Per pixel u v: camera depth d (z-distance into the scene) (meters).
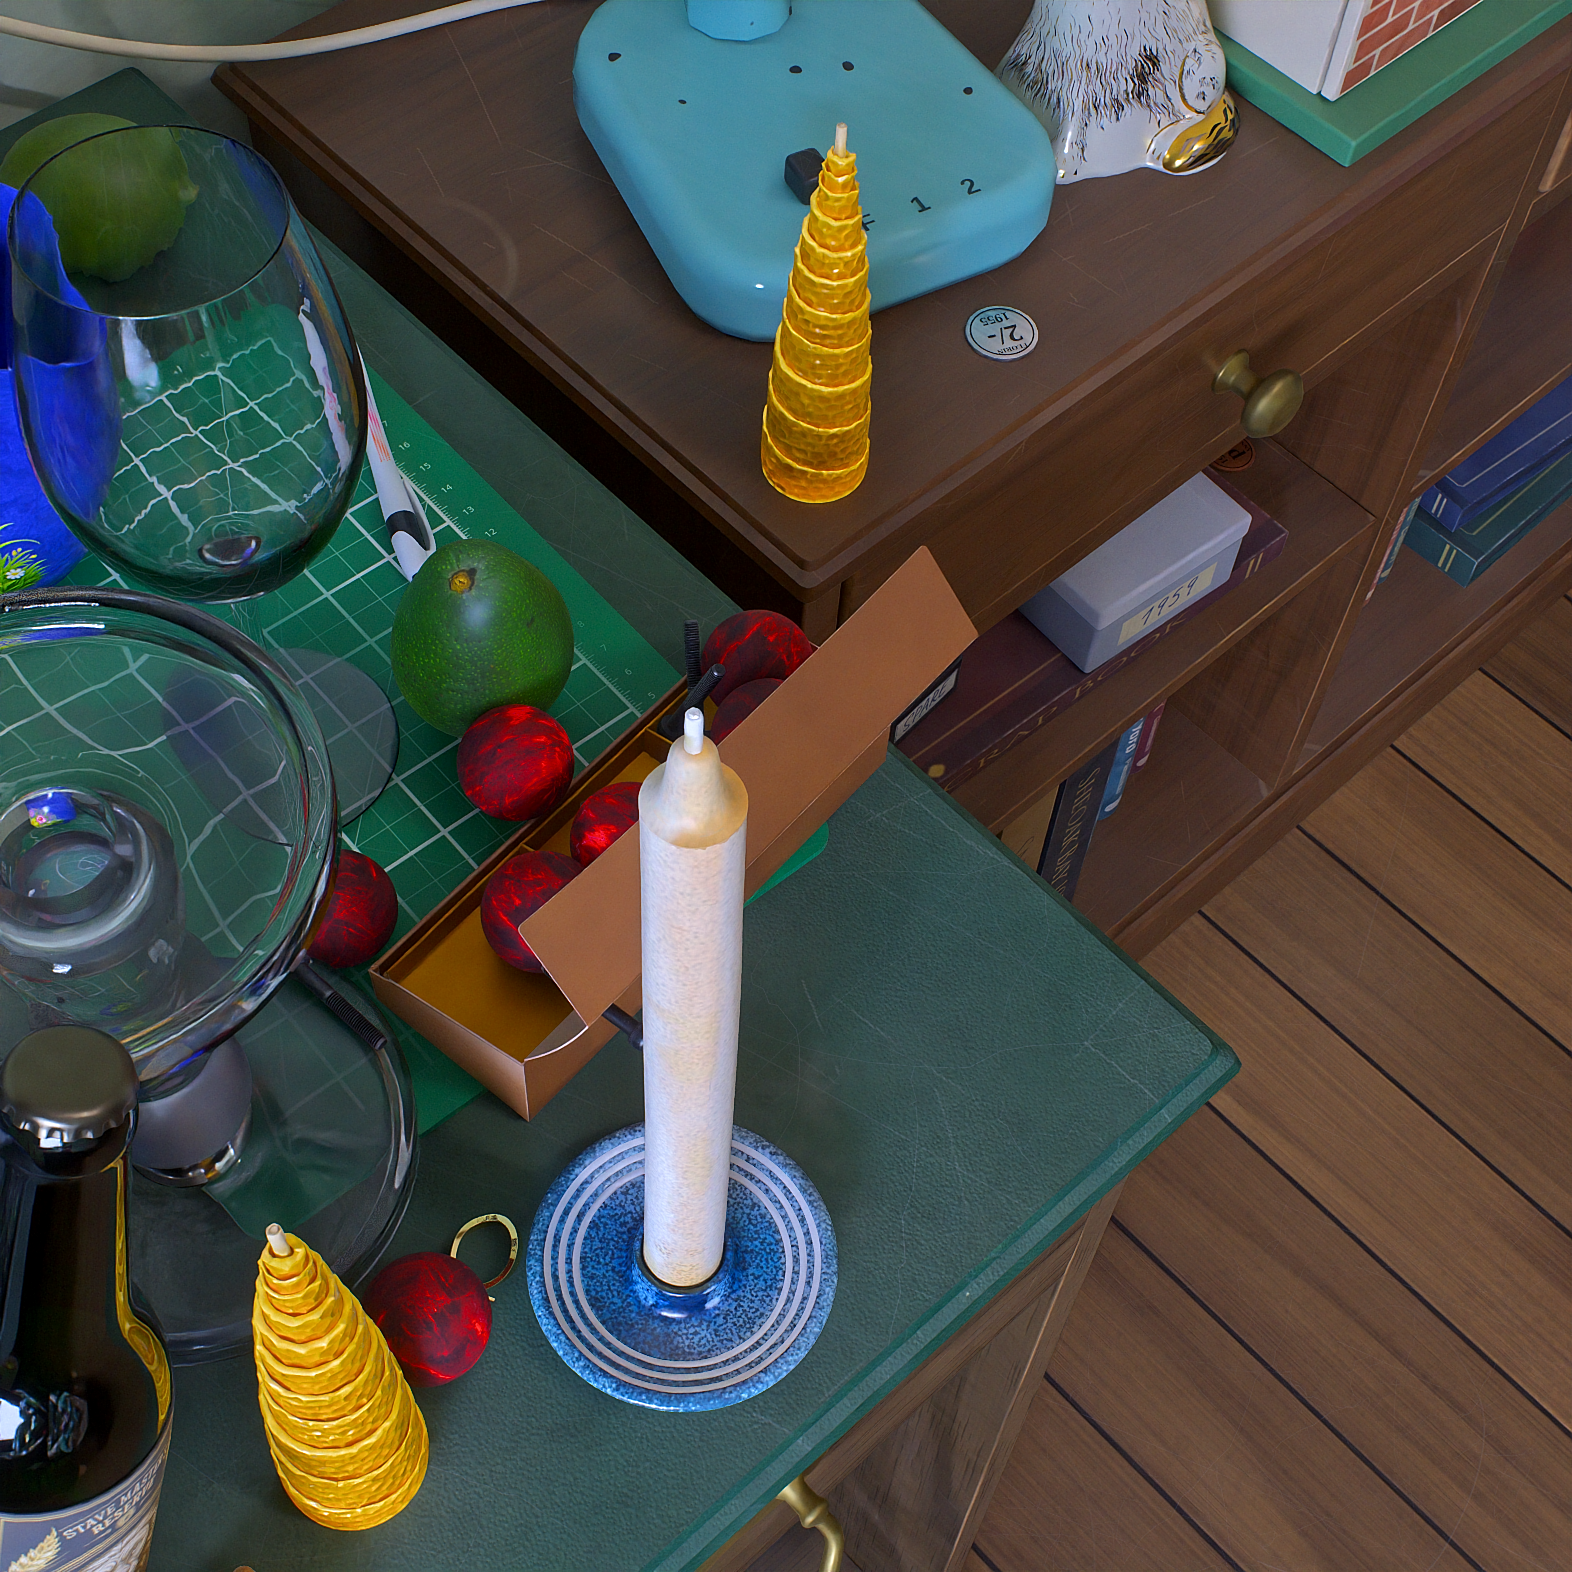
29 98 0.936
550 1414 0.627
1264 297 0.968
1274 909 1.617
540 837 0.703
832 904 0.720
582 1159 0.654
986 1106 0.684
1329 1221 1.488
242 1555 0.603
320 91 0.946
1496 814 1.670
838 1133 0.677
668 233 0.866
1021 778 1.215
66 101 0.907
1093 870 1.522
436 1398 0.628
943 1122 0.681
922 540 0.886
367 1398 0.553
